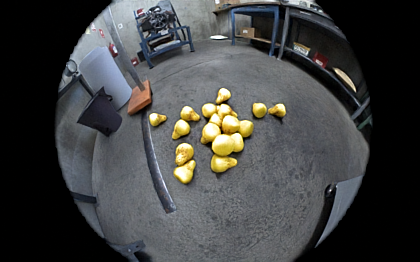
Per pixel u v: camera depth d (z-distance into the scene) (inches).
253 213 8.83
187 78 29.22
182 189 11.79
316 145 12.28
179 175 10.62
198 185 12.08
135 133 18.48
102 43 21.75
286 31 23.06
